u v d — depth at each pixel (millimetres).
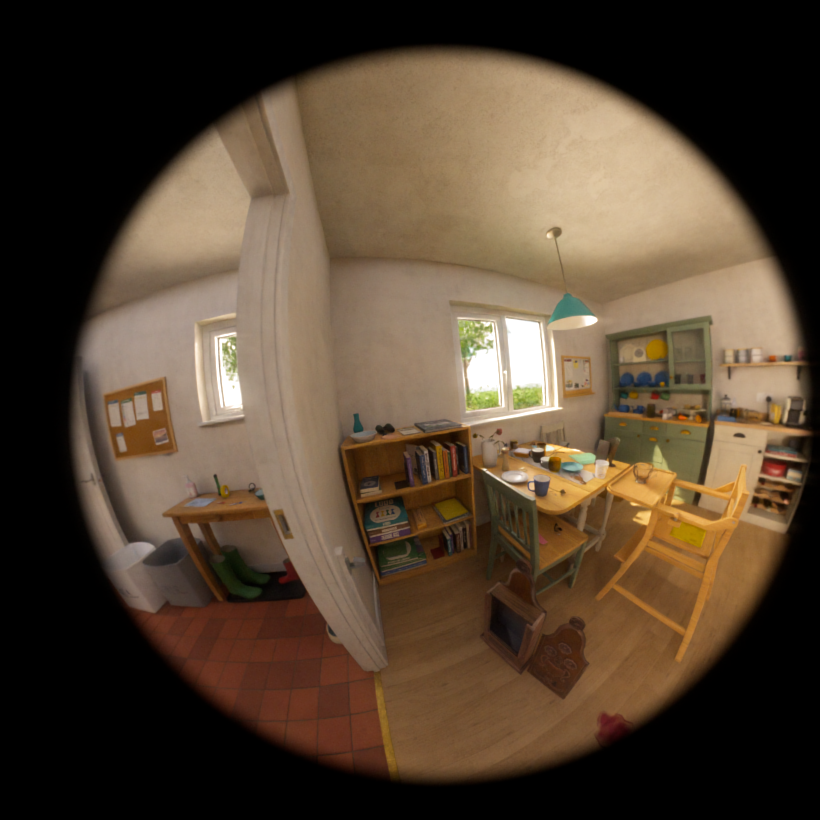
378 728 319
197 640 426
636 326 1809
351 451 1225
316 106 228
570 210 779
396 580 1161
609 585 739
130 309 552
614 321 2064
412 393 1417
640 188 490
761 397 709
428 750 247
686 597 525
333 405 1079
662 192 454
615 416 1948
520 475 1140
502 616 728
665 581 685
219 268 796
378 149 453
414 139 431
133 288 485
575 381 2021
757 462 638
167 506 796
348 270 1163
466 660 626
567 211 791
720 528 341
